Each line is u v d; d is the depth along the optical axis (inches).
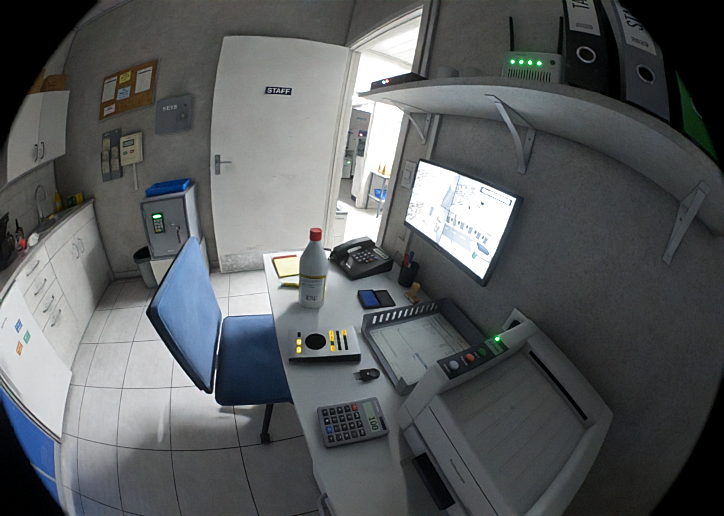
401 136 36.87
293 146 63.93
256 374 30.94
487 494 8.12
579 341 15.21
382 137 140.54
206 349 26.81
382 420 17.86
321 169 72.12
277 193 70.76
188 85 40.96
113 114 30.65
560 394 12.91
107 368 33.26
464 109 20.97
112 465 15.67
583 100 5.83
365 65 105.66
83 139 27.15
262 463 31.97
